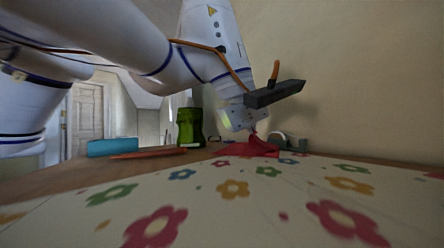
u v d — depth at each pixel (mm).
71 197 111
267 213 83
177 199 103
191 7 150
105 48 121
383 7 221
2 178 667
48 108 434
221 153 286
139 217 82
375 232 66
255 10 484
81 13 91
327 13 290
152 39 139
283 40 385
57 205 99
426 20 187
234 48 176
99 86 1916
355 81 252
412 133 198
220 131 743
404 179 129
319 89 306
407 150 202
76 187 131
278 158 227
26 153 492
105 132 1916
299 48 345
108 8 99
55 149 777
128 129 3129
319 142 308
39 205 100
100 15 98
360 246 59
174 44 180
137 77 209
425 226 69
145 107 5080
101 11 97
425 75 188
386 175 140
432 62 183
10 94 356
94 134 1848
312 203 93
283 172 158
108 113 1950
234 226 73
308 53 326
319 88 306
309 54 324
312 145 321
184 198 104
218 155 272
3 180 668
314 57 314
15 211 93
